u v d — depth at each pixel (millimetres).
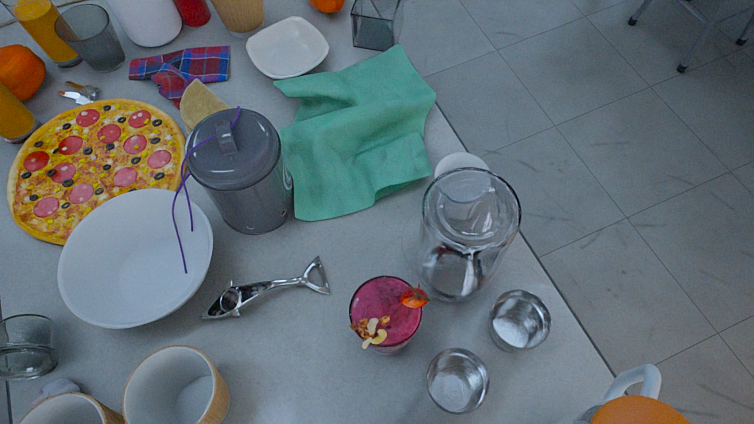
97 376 686
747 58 1903
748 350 1421
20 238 784
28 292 744
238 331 709
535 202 1649
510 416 650
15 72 861
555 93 1854
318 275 744
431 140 850
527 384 667
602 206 1636
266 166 654
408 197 801
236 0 878
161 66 899
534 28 2006
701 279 1517
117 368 690
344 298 727
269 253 762
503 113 1818
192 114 820
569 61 1922
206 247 723
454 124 1801
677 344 1431
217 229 783
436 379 670
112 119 873
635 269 1535
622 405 436
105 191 807
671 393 1373
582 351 685
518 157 1730
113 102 889
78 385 681
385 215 787
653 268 1536
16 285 749
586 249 1569
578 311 1480
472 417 650
